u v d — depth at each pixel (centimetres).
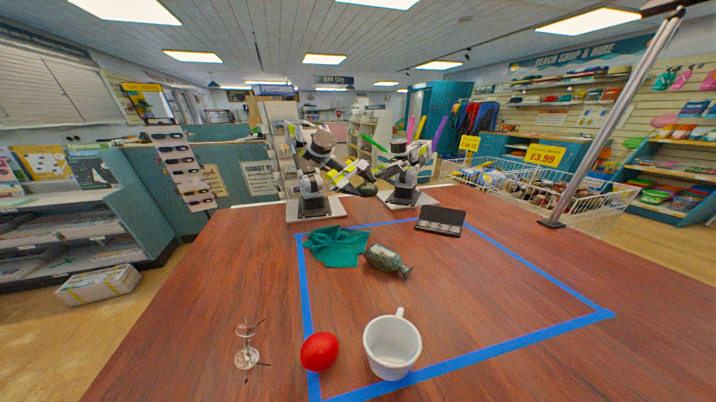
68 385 95.2
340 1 164.9
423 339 40.0
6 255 150.8
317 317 44.5
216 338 40.6
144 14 182.5
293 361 36.7
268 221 83.8
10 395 92.0
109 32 230.1
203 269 58.5
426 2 174.0
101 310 131.4
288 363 36.4
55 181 140.9
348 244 68.1
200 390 33.0
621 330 41.2
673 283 52.0
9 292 144.4
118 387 33.5
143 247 150.1
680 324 42.2
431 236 72.6
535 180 165.5
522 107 374.8
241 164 176.1
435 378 34.1
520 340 39.6
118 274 140.7
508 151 369.8
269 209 94.1
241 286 52.6
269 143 146.9
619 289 50.5
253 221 83.9
